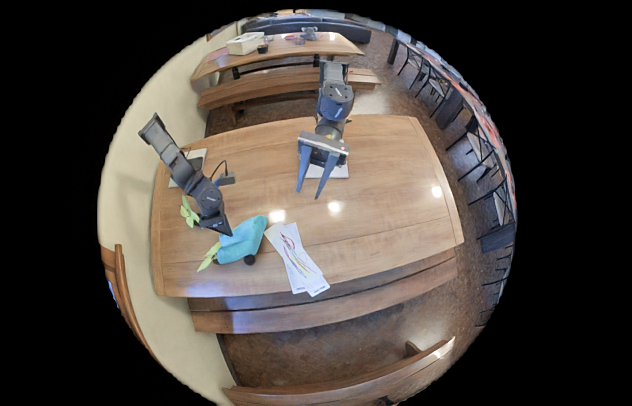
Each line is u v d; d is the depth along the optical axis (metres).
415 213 0.764
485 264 1.400
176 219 0.743
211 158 0.824
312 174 0.790
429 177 0.815
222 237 0.598
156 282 0.660
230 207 0.761
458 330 1.211
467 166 1.728
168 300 0.779
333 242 0.729
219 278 0.684
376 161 0.826
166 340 0.587
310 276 0.694
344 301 0.942
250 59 1.096
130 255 0.558
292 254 0.714
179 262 0.696
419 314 1.310
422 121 1.868
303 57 2.197
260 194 0.776
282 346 1.252
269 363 1.200
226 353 1.186
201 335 0.974
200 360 0.797
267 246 0.722
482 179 1.696
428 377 1.039
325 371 1.185
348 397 0.744
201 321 0.885
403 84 2.089
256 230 0.634
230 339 1.247
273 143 0.843
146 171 0.757
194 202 0.765
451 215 0.765
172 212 0.752
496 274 1.347
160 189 0.783
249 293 0.673
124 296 0.367
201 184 0.427
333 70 0.461
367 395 0.740
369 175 0.806
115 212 0.474
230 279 0.685
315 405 0.723
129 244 0.567
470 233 1.501
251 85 1.370
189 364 0.652
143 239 0.695
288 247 0.721
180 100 1.066
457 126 1.925
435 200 0.783
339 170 0.797
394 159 0.833
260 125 0.874
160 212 0.752
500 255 1.414
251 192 0.778
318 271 0.699
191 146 0.848
